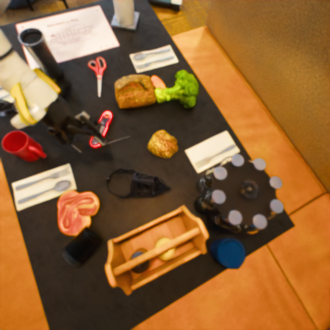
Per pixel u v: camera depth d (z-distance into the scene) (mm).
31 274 880
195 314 879
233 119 1211
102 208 699
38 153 672
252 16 1045
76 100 826
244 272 947
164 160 772
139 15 1003
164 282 641
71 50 905
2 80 374
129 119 816
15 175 712
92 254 651
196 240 583
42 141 760
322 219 1055
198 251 582
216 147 801
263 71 1130
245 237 703
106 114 809
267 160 1141
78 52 904
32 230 660
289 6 864
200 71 1308
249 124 1206
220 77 1305
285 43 947
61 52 897
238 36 1186
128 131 799
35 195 685
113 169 746
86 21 967
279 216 736
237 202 539
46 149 751
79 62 888
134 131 801
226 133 823
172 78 898
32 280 874
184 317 872
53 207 688
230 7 1150
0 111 782
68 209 646
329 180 1050
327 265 986
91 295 615
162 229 678
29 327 823
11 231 930
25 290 861
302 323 896
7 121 775
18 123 409
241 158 553
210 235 697
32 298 854
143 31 975
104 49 920
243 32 1140
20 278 873
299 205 1068
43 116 436
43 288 612
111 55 914
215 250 586
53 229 666
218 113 857
